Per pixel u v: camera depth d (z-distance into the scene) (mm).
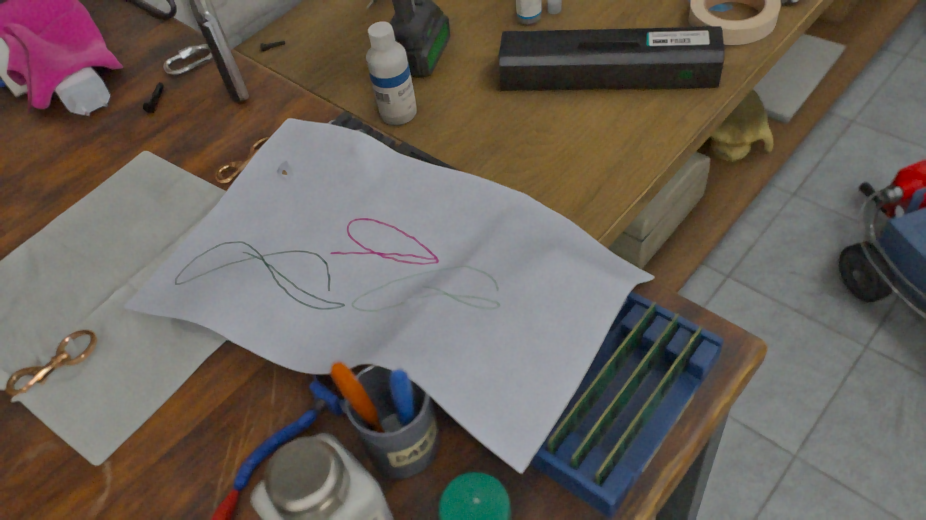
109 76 863
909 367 1591
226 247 688
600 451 518
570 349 543
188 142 785
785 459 1499
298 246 679
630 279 587
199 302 627
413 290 616
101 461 576
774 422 1546
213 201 729
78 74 824
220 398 599
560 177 955
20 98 853
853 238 1798
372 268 652
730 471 1495
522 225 645
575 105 1032
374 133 749
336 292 636
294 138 752
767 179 1666
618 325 597
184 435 583
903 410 1537
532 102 1044
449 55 1124
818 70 1843
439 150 1006
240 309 616
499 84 1074
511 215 659
